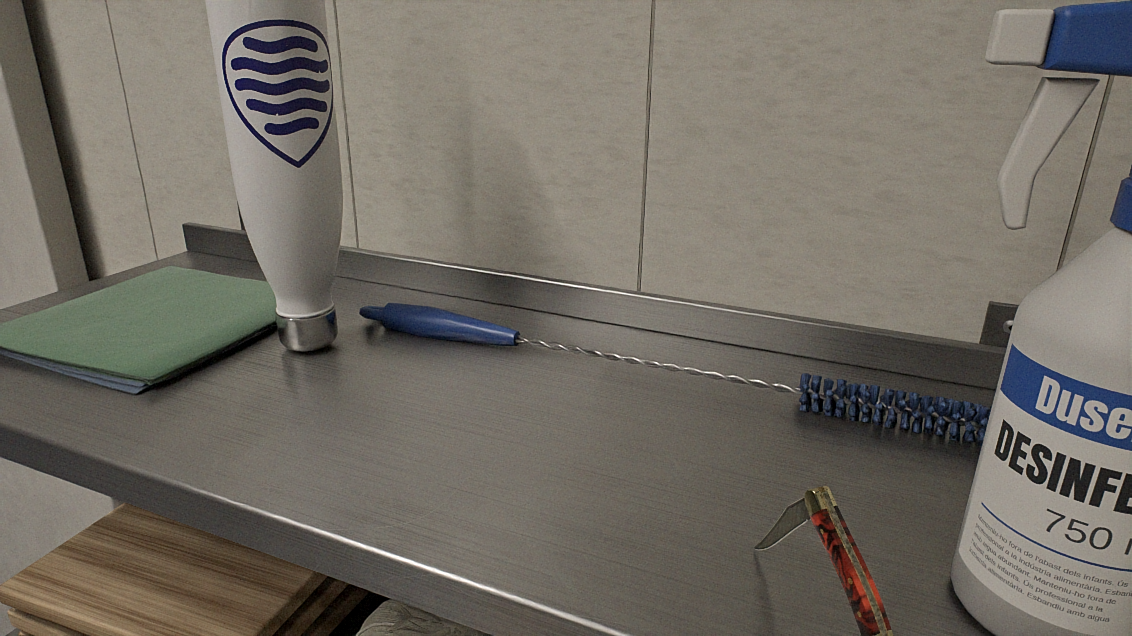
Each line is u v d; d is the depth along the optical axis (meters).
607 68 0.563
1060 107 0.254
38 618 0.622
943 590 0.331
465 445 0.439
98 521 0.696
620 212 0.598
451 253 0.679
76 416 0.465
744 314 0.567
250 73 0.461
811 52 0.503
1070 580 0.275
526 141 0.611
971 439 0.440
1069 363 0.259
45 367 0.525
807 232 0.544
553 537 0.361
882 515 0.381
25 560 1.120
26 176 0.806
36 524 1.067
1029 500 0.279
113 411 0.471
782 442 0.446
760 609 0.319
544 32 0.573
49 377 0.514
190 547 0.663
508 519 0.374
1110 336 0.249
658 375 0.529
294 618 0.626
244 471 0.411
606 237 0.611
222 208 0.778
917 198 0.507
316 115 0.487
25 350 0.530
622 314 0.610
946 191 0.498
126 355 0.525
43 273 0.853
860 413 0.481
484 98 0.613
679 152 0.563
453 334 0.572
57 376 0.516
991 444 0.298
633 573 0.338
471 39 0.600
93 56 0.779
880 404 0.455
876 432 0.458
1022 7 0.448
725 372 0.535
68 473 0.440
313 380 0.515
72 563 0.642
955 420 0.441
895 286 0.532
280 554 0.382
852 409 0.464
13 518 1.089
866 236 0.529
